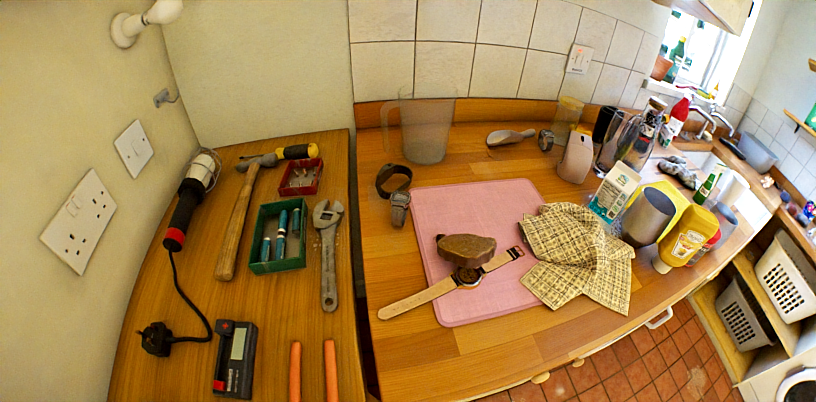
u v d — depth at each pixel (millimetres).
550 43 617
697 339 1100
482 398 976
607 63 692
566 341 316
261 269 343
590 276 349
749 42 668
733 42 754
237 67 474
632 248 426
